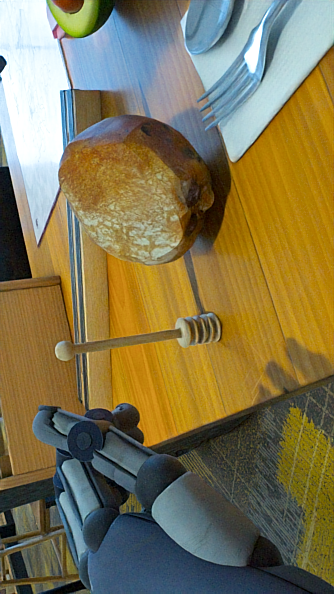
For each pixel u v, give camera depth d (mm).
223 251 381
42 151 765
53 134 705
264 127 319
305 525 1659
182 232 362
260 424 1805
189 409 463
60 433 247
